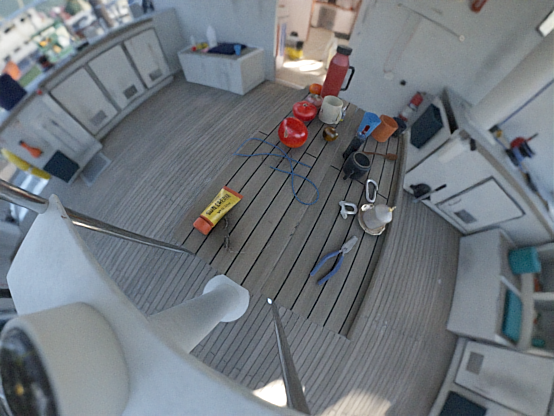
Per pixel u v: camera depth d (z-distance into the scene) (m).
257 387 0.815
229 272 0.403
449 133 0.773
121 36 0.965
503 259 0.739
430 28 0.647
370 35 0.959
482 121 0.637
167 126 1.552
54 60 1.434
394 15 0.719
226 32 1.484
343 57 0.451
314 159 0.540
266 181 0.499
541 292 0.505
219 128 1.546
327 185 0.507
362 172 0.477
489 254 0.870
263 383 0.828
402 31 0.791
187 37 1.691
